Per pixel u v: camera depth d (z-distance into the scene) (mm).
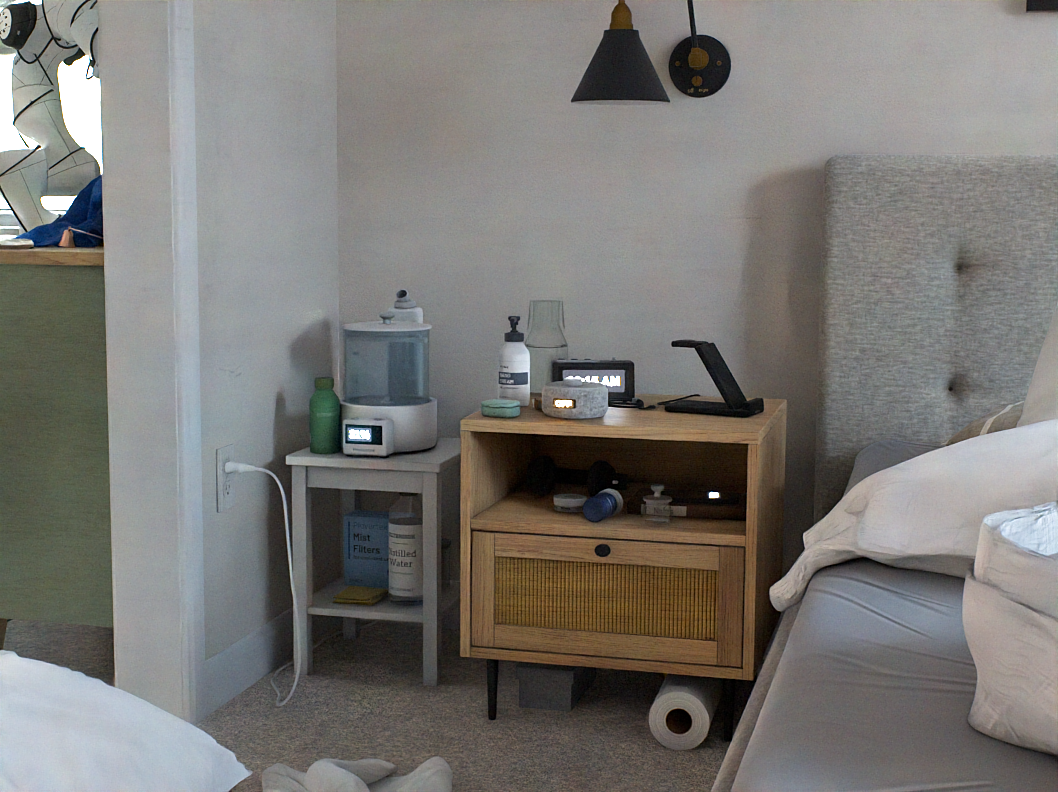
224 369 2891
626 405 2925
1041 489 1831
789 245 3162
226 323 2892
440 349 3367
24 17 3665
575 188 3255
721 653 2677
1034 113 3021
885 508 1945
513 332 2894
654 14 3175
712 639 2682
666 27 3172
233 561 2958
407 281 3367
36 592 2956
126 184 2690
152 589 2767
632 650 2715
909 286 2991
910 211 2972
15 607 2971
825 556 1978
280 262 3112
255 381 3021
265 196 3033
